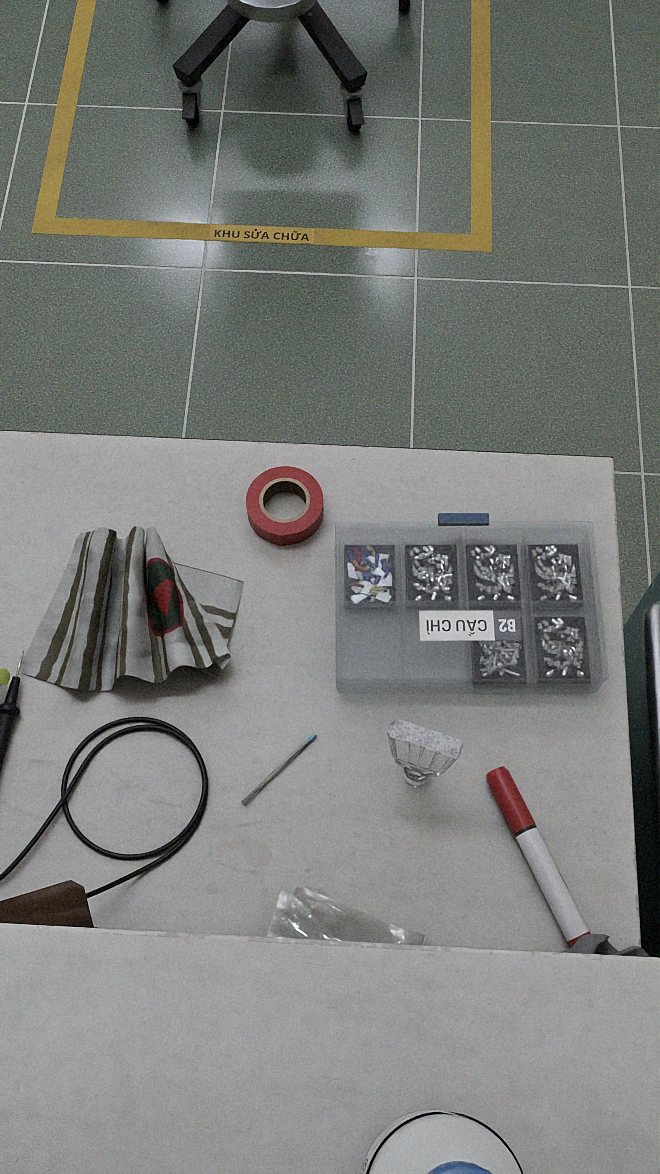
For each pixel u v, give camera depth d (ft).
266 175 7.369
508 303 6.960
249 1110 1.152
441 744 2.457
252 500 2.997
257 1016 1.188
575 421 6.619
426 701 2.839
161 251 7.118
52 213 7.238
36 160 7.418
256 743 2.795
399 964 1.209
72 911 2.227
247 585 2.966
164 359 6.792
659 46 7.839
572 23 7.928
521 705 2.835
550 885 2.604
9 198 7.289
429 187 7.329
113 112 7.589
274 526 2.966
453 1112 1.058
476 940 2.607
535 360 6.791
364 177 7.363
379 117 7.577
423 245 7.137
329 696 2.844
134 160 7.419
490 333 6.870
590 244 7.144
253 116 7.576
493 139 7.496
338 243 7.143
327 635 2.910
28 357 6.796
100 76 7.720
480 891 2.652
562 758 2.780
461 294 6.987
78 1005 1.192
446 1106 1.154
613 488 3.084
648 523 6.352
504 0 8.019
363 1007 1.192
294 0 7.064
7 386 6.713
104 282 7.021
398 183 7.343
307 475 3.027
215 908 2.635
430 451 3.129
